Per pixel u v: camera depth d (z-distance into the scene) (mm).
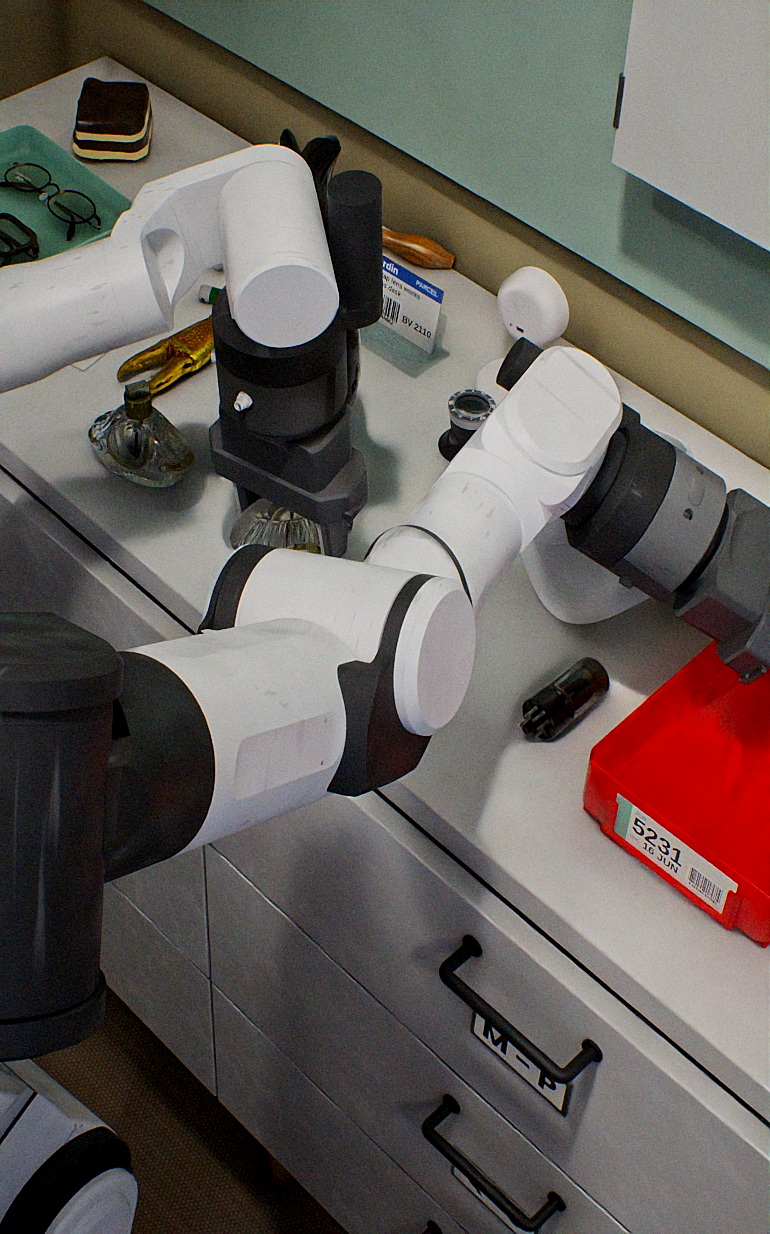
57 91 1822
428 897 1210
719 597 1113
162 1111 2017
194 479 1405
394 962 1295
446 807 1187
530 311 1431
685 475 1104
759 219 1207
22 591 1491
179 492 1394
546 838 1172
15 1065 1302
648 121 1240
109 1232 1285
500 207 1512
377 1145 1486
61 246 1616
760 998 1092
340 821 1254
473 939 1188
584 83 1373
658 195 1372
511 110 1447
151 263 1087
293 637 846
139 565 1343
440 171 1547
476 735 1232
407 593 876
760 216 1205
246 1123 1700
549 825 1180
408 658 862
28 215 1650
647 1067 1101
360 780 857
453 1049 1291
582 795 1199
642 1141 1149
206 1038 1669
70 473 1404
